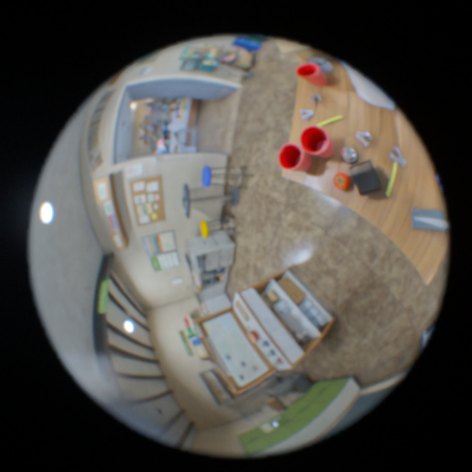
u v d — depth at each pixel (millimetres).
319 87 150
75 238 873
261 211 1982
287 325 1392
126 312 2120
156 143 4333
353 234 901
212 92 1470
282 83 705
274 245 1907
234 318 1421
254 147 1694
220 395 1744
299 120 327
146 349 2228
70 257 707
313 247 1342
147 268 2802
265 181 1737
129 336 1677
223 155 2215
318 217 1206
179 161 1881
